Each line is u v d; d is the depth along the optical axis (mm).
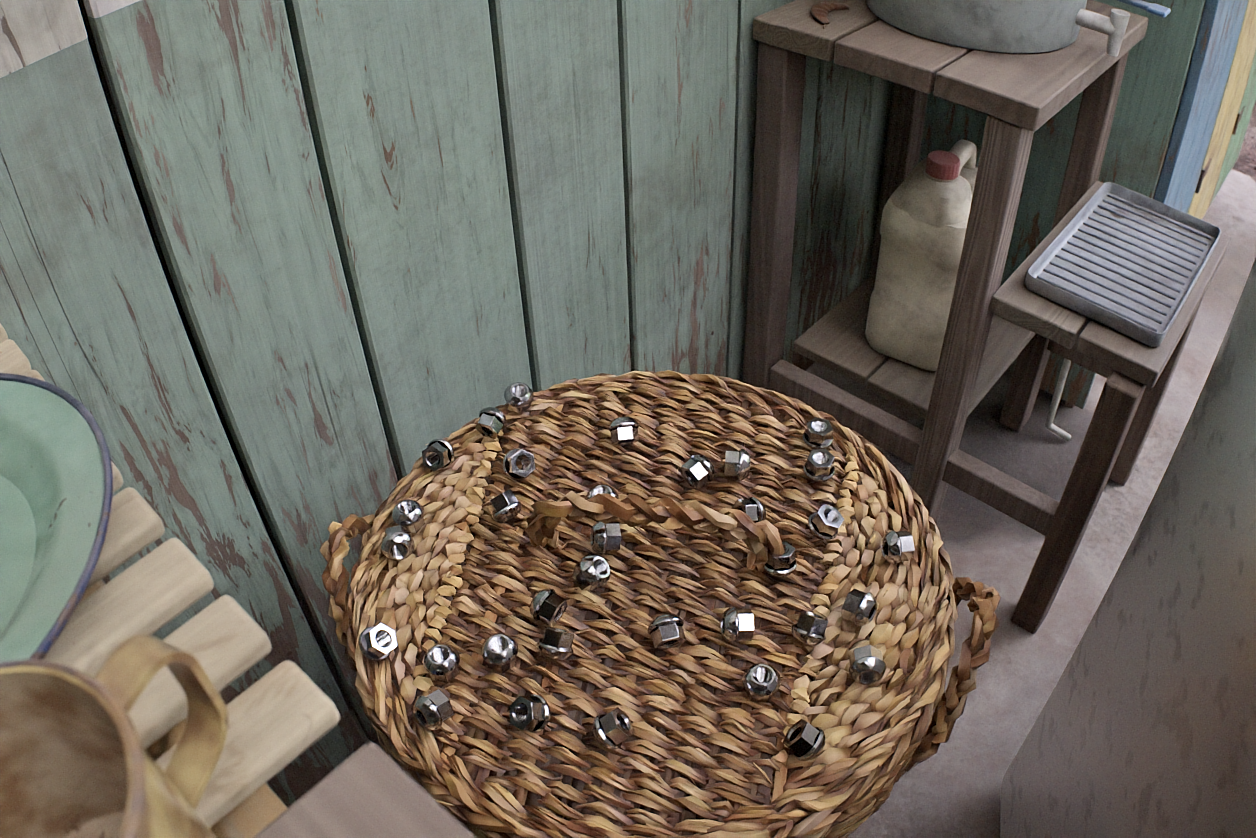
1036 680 1188
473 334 927
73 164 549
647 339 1168
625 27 890
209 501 762
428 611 669
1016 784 974
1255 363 546
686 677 624
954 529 1383
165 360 672
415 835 273
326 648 972
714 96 1049
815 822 550
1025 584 1304
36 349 584
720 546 712
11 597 335
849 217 1451
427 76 742
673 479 763
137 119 571
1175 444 1492
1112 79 1106
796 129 1112
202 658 320
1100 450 1015
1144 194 1259
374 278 799
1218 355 613
